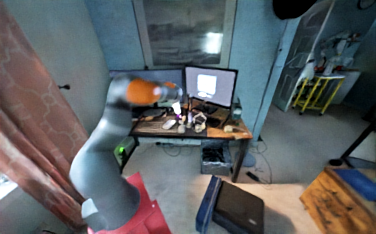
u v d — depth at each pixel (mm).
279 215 1157
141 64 1454
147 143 2100
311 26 2190
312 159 1686
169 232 1073
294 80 2546
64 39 1022
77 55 1132
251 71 1374
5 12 639
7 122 622
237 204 1029
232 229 1017
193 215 1183
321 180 984
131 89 507
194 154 1846
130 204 677
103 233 627
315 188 1033
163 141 2074
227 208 1011
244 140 1079
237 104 1313
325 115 2653
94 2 1190
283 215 1155
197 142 2008
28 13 805
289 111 2866
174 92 829
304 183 1407
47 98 825
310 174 1498
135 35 1302
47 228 921
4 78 656
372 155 1704
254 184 1419
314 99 3071
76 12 1117
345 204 822
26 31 797
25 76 724
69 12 1057
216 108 1256
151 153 1898
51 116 861
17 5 756
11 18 662
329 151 1795
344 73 2644
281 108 2933
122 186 611
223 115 1149
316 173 1507
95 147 530
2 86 603
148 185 1459
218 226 1104
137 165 1714
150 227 1108
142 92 515
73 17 1091
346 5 2466
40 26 867
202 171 1514
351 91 2908
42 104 810
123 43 1354
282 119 2583
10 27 654
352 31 2662
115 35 1321
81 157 510
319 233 1038
